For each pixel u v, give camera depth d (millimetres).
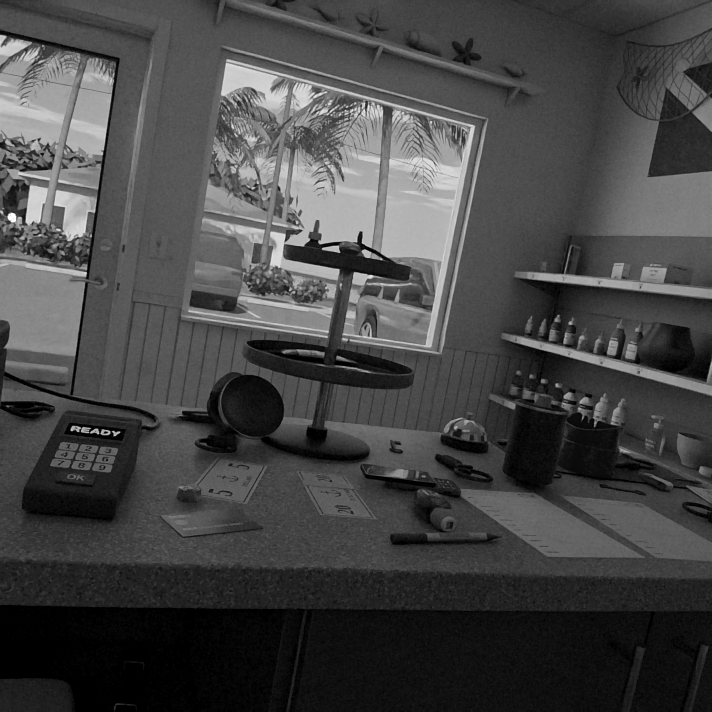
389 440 1192
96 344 3007
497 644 759
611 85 3446
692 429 2659
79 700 1017
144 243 2927
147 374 3020
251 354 993
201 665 1062
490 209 3398
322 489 859
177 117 2885
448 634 737
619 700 831
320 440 1055
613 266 3185
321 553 667
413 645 726
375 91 3176
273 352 1138
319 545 685
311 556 656
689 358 2567
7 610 1115
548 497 1013
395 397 3409
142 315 2974
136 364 3000
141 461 847
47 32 2748
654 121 3130
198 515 704
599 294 3250
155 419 1038
